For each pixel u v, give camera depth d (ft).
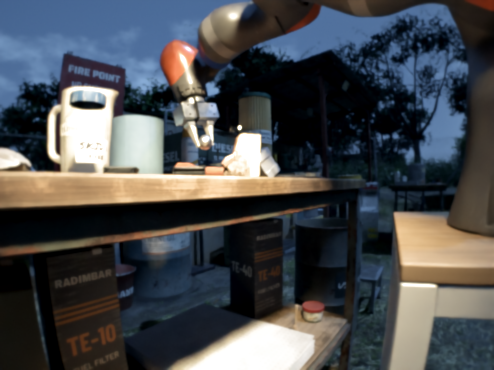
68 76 5.210
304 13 1.766
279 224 3.723
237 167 1.782
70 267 1.713
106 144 1.154
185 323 2.969
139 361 2.322
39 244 0.743
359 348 3.812
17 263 1.451
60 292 1.630
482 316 0.491
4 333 0.909
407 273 0.594
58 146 5.099
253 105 3.697
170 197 1.069
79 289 1.752
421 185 8.731
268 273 3.566
